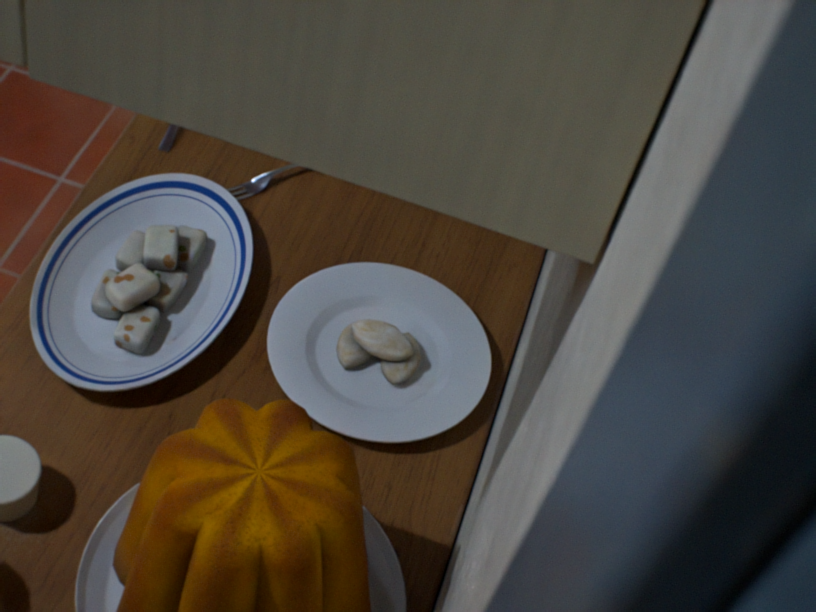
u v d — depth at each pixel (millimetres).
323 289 1100
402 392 1052
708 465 128
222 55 510
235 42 502
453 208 535
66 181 2317
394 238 1176
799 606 123
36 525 923
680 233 193
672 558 142
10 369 1010
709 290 150
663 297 188
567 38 451
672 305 176
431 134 507
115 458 972
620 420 189
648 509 143
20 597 882
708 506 132
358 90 502
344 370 1057
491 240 1195
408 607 930
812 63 131
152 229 1076
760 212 134
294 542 731
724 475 128
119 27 515
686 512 135
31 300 1026
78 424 987
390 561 934
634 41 443
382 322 1060
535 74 468
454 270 1161
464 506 999
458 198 529
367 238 1170
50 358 994
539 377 679
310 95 512
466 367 1070
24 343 1029
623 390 197
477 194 524
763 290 120
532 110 482
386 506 984
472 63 474
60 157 2354
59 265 1067
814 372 112
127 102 547
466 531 879
